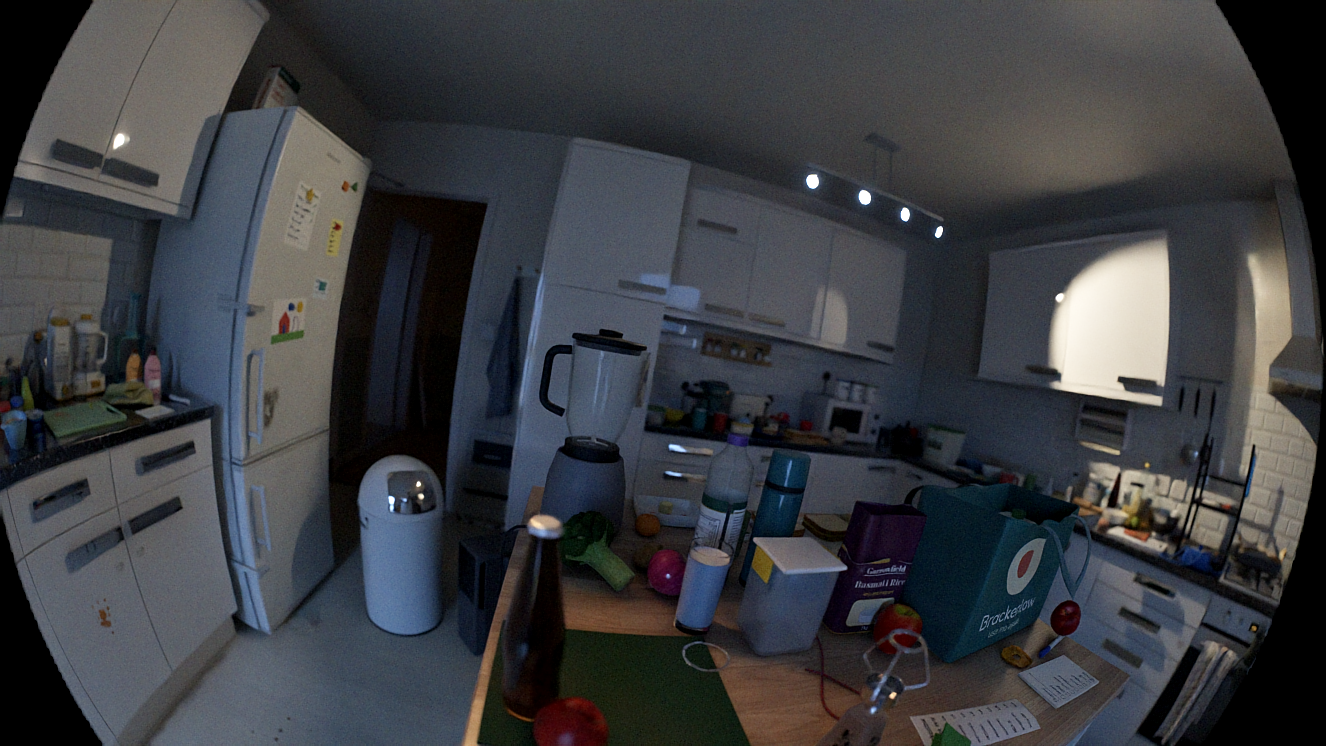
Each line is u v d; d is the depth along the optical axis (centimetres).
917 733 33.2
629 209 205.8
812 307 252.2
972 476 191.9
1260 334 45.9
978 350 250.3
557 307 204.3
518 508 208.6
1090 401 155.8
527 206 252.6
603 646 48.7
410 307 393.2
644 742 33.2
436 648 134.4
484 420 258.6
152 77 40.9
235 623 93.9
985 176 173.5
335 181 123.6
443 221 415.2
